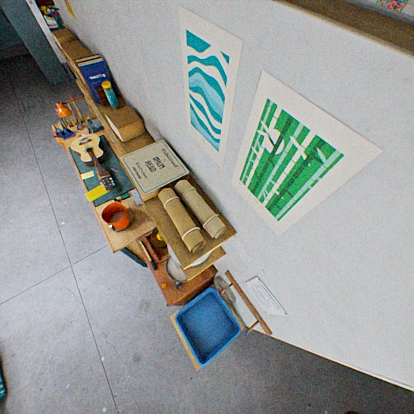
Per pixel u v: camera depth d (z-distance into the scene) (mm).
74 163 1955
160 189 729
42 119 3603
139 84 811
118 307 2062
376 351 375
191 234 608
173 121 688
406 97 173
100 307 2058
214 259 936
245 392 1744
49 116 3653
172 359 1850
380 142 206
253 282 810
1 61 4660
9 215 2581
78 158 1985
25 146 3237
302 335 651
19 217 2570
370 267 293
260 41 265
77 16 1191
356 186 250
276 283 621
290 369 1836
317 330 541
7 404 1661
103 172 1781
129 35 643
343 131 231
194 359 1399
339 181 266
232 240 783
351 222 282
